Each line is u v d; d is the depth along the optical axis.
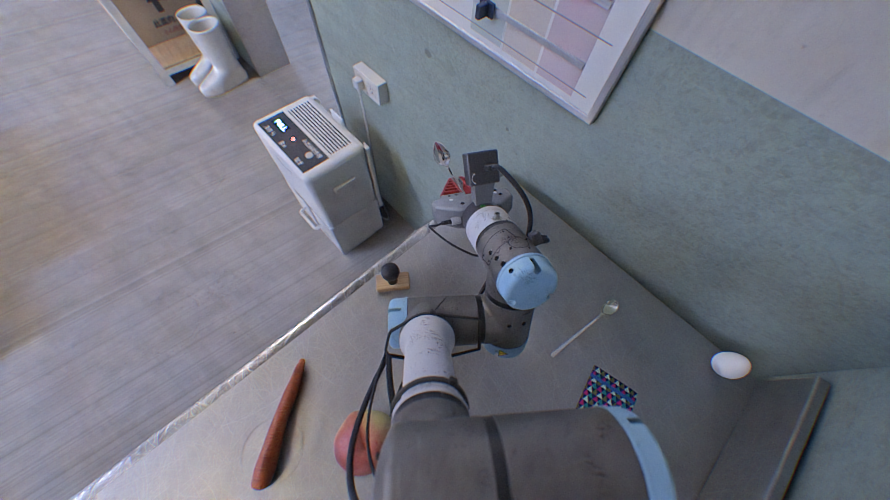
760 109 0.378
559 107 0.576
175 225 1.551
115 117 1.821
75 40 2.079
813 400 0.462
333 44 1.062
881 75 0.300
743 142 0.409
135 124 1.808
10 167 1.635
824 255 0.419
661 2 0.374
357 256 1.540
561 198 0.713
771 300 0.506
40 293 1.373
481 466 0.186
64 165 1.660
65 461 1.128
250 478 0.461
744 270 0.508
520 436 0.200
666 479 0.187
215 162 1.728
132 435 1.174
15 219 1.513
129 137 1.765
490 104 0.698
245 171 1.715
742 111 0.391
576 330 0.587
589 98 0.510
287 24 2.292
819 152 0.363
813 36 0.316
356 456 0.420
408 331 0.357
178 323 1.355
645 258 0.641
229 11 1.705
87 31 2.125
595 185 0.622
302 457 0.476
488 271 0.374
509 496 0.179
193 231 1.544
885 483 0.350
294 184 1.249
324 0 0.937
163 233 1.529
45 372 1.245
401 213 1.630
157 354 1.297
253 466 0.468
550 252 0.654
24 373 1.239
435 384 0.264
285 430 0.490
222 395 0.505
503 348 0.409
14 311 1.335
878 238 0.370
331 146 1.084
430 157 1.044
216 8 1.843
